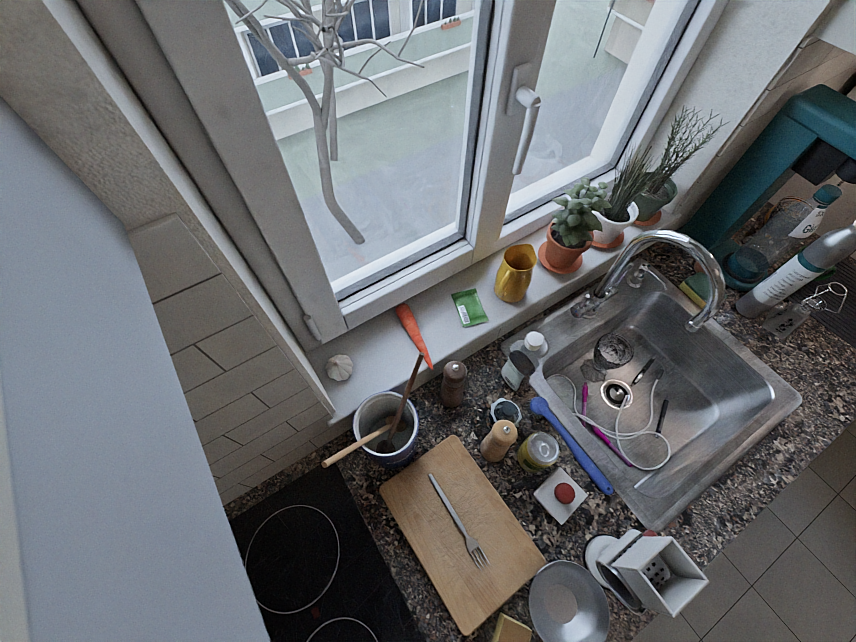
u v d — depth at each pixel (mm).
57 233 176
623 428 1051
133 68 335
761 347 983
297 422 693
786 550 1551
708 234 1071
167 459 162
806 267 848
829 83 932
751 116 806
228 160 417
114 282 207
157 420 172
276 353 496
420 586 735
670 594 563
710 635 1419
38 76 202
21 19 185
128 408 155
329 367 788
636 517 793
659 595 526
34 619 80
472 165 700
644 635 1418
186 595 128
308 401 653
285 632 695
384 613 709
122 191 265
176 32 317
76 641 85
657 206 959
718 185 993
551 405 904
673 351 1127
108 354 162
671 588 576
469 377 941
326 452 854
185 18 313
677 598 541
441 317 885
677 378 1122
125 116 235
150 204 281
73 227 195
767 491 818
